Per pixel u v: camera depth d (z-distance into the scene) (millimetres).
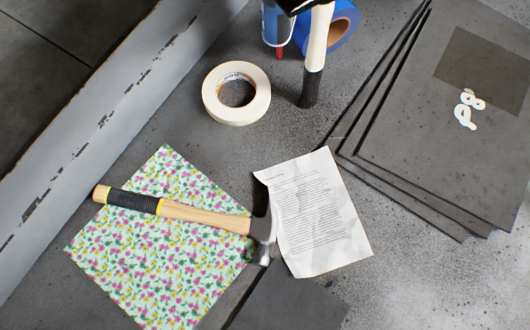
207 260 767
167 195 808
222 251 772
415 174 794
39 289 750
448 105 842
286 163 828
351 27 868
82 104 740
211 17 853
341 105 870
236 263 765
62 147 713
